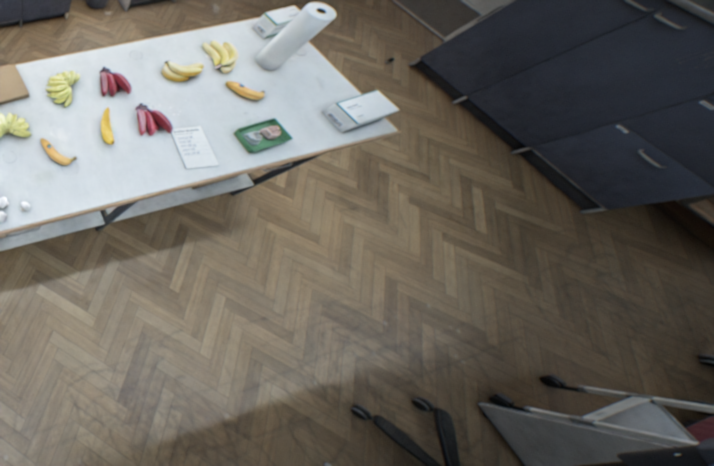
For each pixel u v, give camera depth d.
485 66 2.132
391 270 1.772
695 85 1.535
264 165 1.121
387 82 2.421
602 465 0.908
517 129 2.066
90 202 1.059
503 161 2.092
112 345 1.609
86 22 2.769
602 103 1.770
